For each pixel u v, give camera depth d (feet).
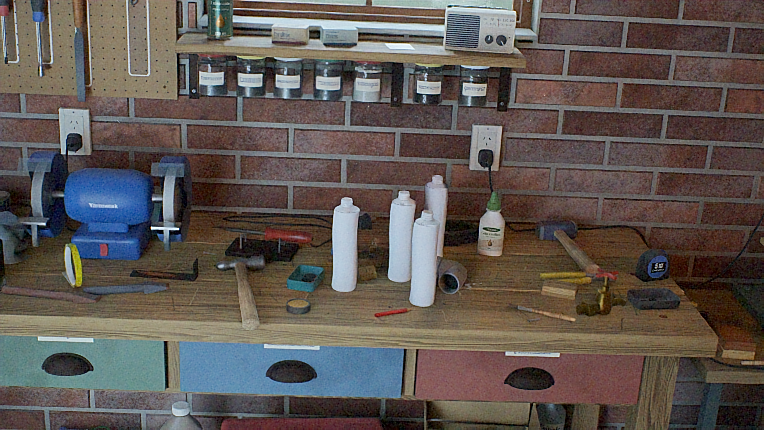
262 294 6.560
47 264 6.854
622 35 7.666
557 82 7.756
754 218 8.188
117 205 6.851
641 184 8.062
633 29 7.631
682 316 6.551
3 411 8.606
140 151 7.871
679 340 6.268
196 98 7.697
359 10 7.804
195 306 6.332
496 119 7.842
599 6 7.566
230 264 6.878
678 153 7.982
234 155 7.900
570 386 6.567
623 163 7.997
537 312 6.463
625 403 6.623
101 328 6.126
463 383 6.536
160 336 6.156
